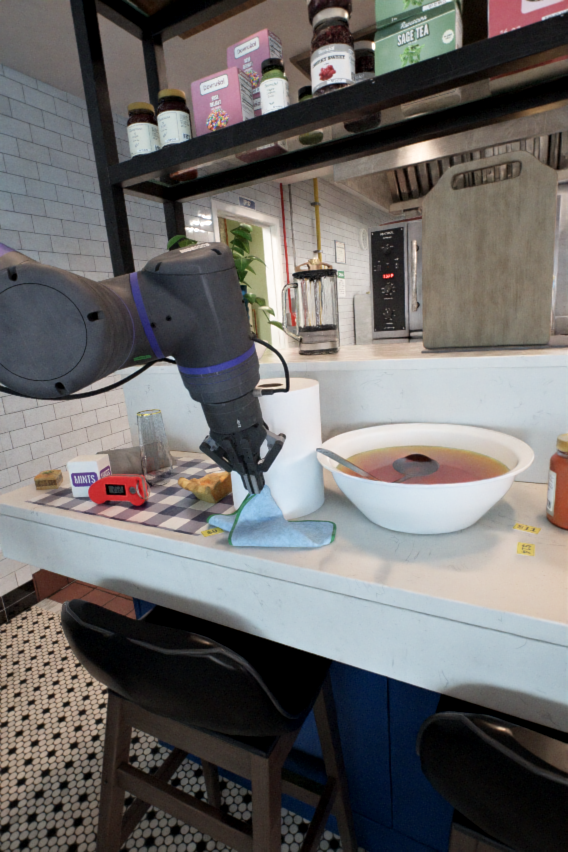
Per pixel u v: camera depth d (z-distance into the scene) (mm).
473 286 858
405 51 757
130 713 811
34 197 2079
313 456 722
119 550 757
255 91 1025
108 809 816
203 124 962
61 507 846
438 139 2220
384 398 870
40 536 865
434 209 862
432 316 910
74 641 695
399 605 523
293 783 1001
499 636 479
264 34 985
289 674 747
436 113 905
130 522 757
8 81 1957
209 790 1154
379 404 878
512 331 841
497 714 645
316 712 881
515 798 425
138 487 811
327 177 4741
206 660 581
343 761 941
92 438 2403
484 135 2128
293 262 4287
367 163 2401
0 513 910
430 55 741
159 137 1071
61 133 2180
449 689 522
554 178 755
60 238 2198
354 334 5802
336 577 555
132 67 2036
